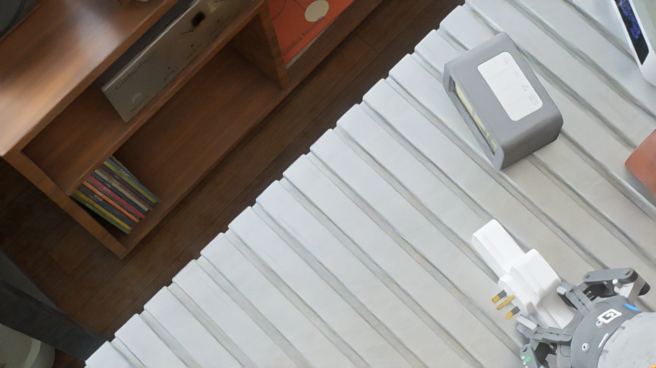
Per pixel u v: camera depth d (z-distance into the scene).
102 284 1.805
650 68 1.034
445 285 1.025
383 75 1.885
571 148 1.046
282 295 1.019
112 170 1.534
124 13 1.257
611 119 1.051
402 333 1.003
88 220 1.532
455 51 1.080
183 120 1.786
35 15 1.263
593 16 1.083
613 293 0.928
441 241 1.025
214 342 1.010
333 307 1.013
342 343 1.015
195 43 1.418
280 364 1.001
